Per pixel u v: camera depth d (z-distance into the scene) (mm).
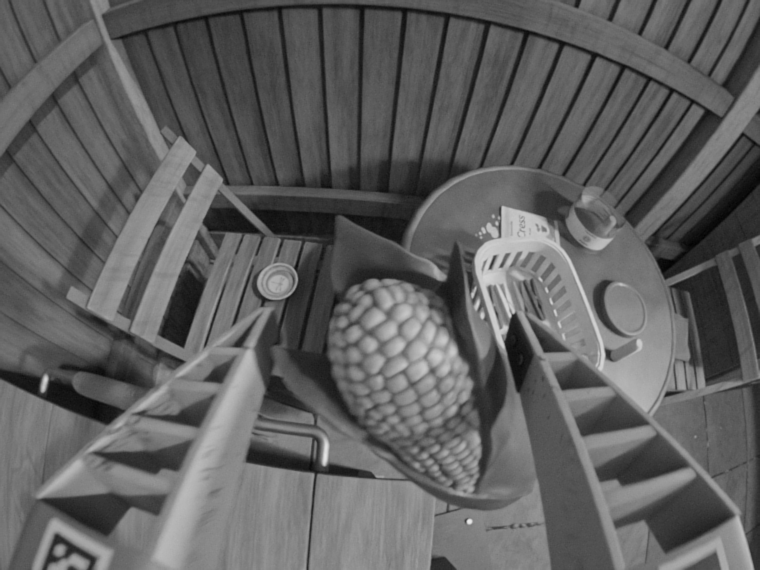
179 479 53
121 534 255
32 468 265
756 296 567
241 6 494
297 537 280
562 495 58
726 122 500
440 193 646
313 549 275
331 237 1260
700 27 365
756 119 447
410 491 306
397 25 573
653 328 535
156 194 575
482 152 864
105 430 60
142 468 69
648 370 497
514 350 97
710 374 816
